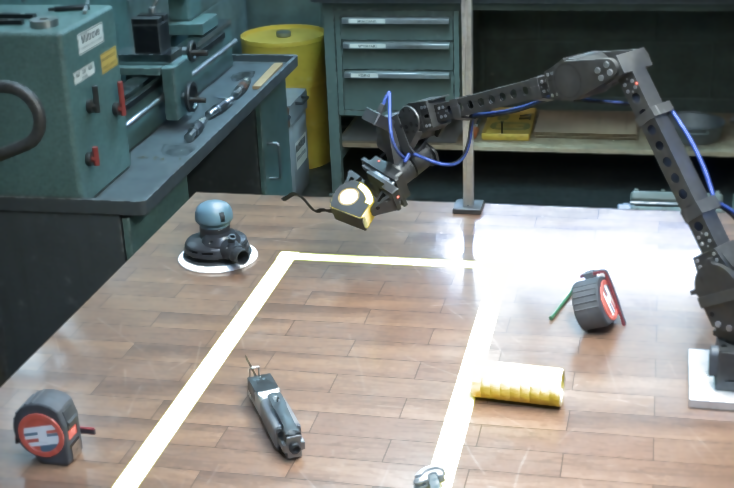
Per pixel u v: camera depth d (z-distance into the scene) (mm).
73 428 1814
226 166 4151
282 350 2119
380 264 2444
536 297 2275
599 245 2489
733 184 5273
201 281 2401
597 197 5192
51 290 3139
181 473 1776
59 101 2939
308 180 5470
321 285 2362
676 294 2263
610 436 1823
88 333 2209
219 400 1967
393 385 1990
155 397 1985
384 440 1837
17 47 2909
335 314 2242
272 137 4203
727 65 5518
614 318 2129
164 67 3555
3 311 3192
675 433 1823
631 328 2144
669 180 1923
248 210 2751
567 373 2004
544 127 5358
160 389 2008
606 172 5476
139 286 2391
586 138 5271
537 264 2414
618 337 2114
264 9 5848
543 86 2064
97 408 1959
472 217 2658
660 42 5539
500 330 2156
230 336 2176
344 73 5106
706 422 1848
